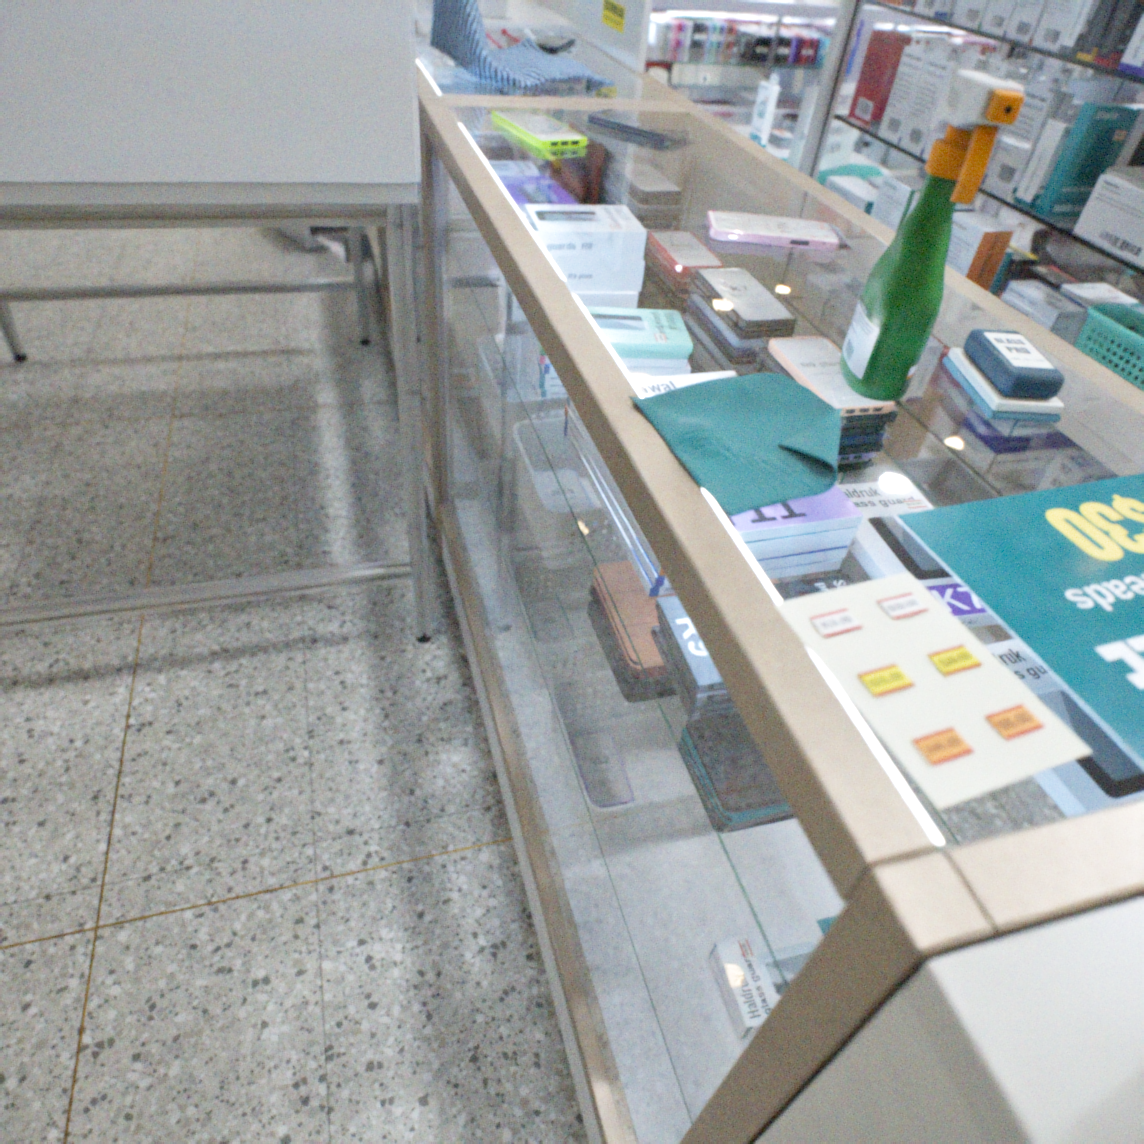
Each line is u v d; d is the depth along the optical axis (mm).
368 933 1231
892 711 400
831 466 562
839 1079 387
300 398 2371
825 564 770
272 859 1307
